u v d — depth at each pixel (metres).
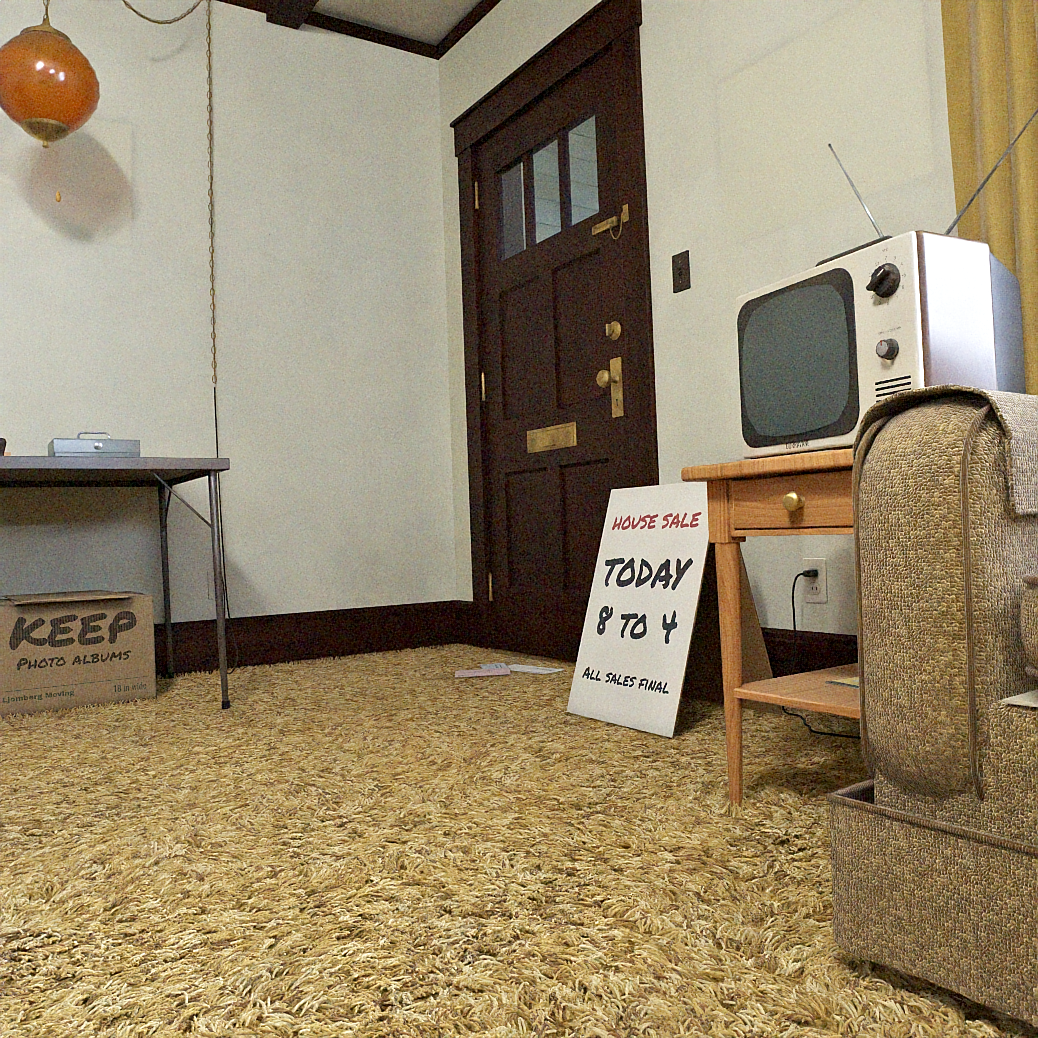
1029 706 0.812
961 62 1.807
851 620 2.187
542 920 1.097
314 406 3.524
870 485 0.917
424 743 2.048
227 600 3.270
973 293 1.292
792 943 1.005
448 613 3.802
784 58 2.306
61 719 2.462
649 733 2.076
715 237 2.534
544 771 1.774
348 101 3.636
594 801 1.574
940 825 0.837
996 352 1.320
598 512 3.036
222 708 2.534
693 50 2.582
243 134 3.396
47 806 1.616
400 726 2.276
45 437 2.997
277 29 3.478
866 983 0.904
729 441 2.512
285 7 3.362
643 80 2.768
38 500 2.980
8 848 1.404
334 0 3.498
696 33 2.569
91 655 2.610
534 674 2.996
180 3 3.274
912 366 1.253
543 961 0.990
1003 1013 0.832
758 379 1.539
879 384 1.308
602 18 2.885
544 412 3.265
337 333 3.585
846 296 1.356
